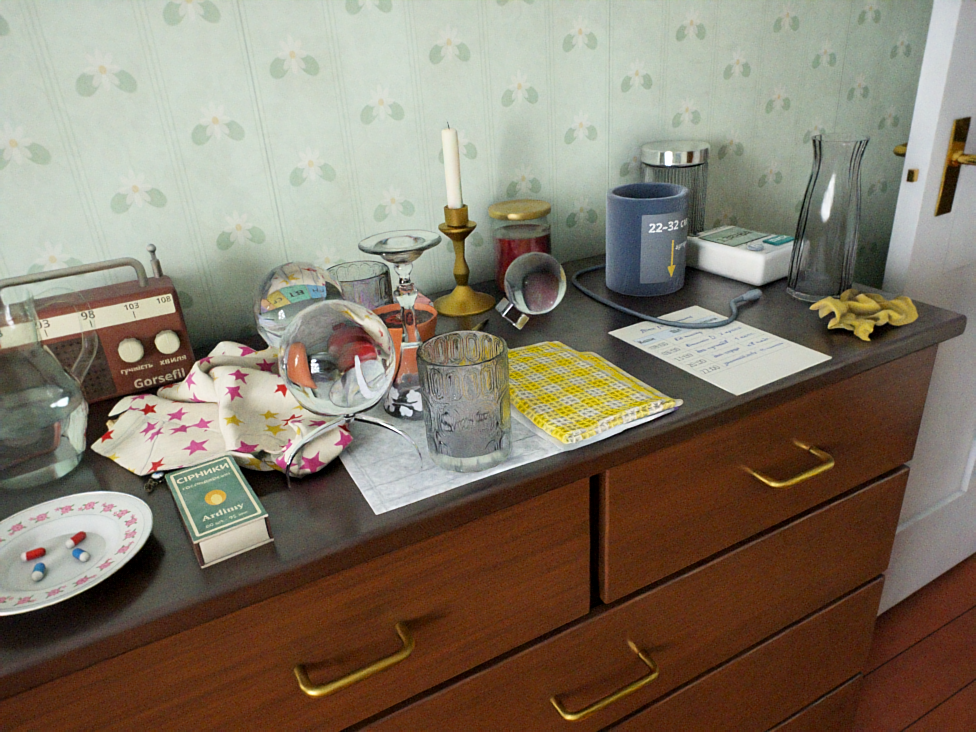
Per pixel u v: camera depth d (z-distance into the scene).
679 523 0.790
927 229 1.194
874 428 0.911
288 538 0.585
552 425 0.686
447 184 0.956
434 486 0.633
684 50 1.169
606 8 1.076
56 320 0.771
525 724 0.788
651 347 0.868
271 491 0.646
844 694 1.158
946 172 1.156
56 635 0.504
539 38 1.043
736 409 0.748
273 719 0.618
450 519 0.617
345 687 0.595
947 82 1.083
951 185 1.176
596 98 1.123
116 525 0.593
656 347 0.867
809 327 0.896
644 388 0.764
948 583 1.735
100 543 0.585
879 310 0.899
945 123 1.117
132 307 0.802
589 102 1.120
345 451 0.694
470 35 0.994
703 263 1.095
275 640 0.589
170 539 0.592
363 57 0.937
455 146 0.933
